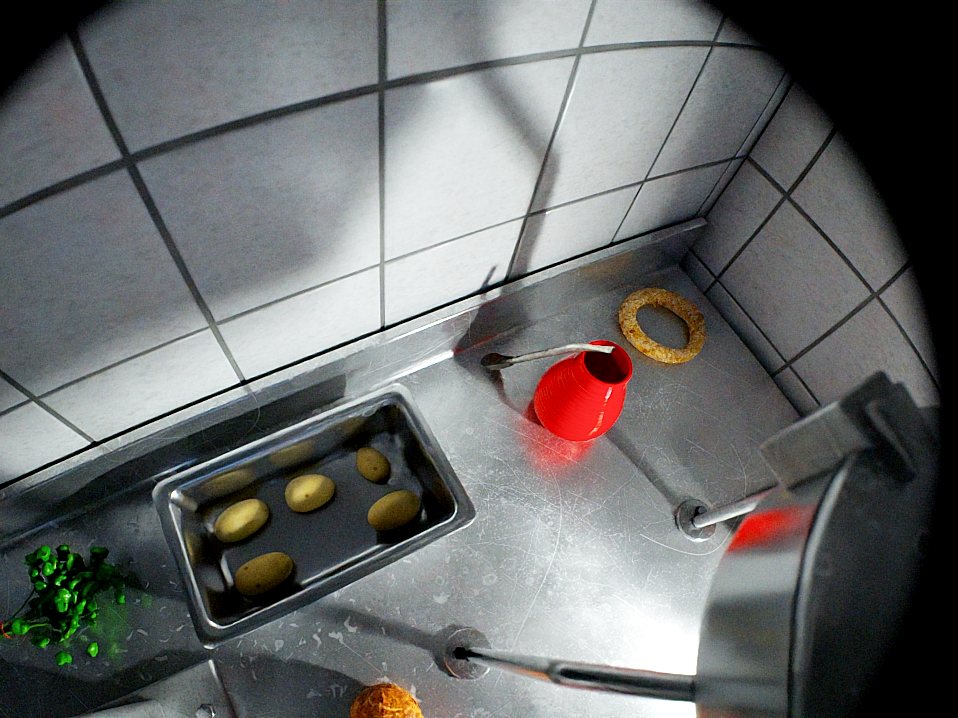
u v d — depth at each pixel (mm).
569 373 460
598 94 333
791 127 430
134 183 245
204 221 288
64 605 400
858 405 159
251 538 472
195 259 309
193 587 392
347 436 491
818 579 139
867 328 451
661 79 342
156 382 397
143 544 467
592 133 369
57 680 412
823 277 478
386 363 514
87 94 192
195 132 237
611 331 591
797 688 128
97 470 431
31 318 282
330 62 235
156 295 319
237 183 275
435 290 472
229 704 408
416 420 461
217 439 488
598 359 496
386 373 534
